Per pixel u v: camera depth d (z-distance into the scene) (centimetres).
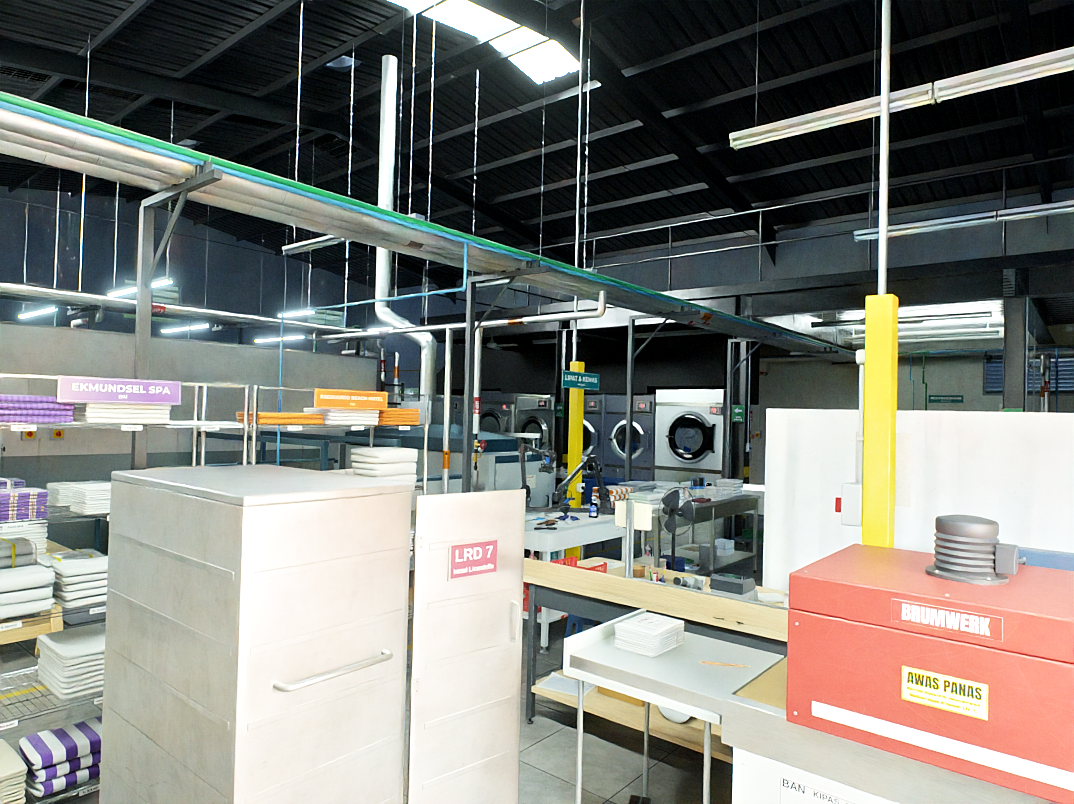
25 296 740.1
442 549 235.0
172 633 207.3
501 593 251.2
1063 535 309.6
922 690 187.3
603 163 1360.8
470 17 955.1
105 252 1813.4
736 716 223.5
